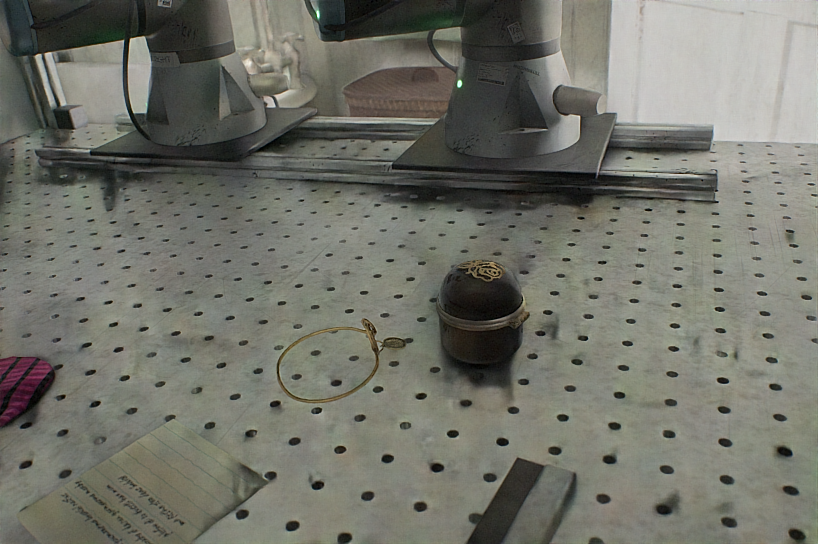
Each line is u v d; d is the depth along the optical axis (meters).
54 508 0.334
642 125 0.721
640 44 1.714
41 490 0.346
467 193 0.647
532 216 0.591
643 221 0.567
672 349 0.414
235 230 0.612
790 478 0.316
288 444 0.362
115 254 0.587
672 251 0.517
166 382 0.419
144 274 0.549
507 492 0.303
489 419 0.367
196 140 0.753
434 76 1.975
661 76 1.654
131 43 2.510
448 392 0.390
